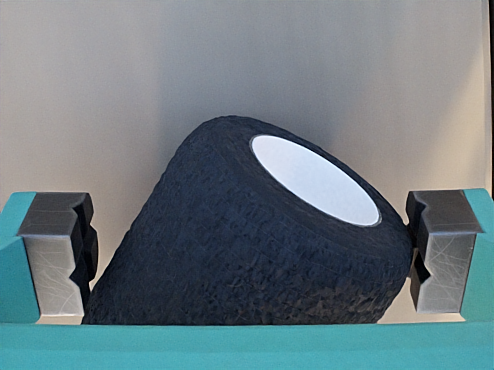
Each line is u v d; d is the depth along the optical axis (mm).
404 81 141
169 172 118
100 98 140
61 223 117
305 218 104
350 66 139
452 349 77
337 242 104
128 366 75
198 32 135
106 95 140
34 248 115
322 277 104
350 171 136
